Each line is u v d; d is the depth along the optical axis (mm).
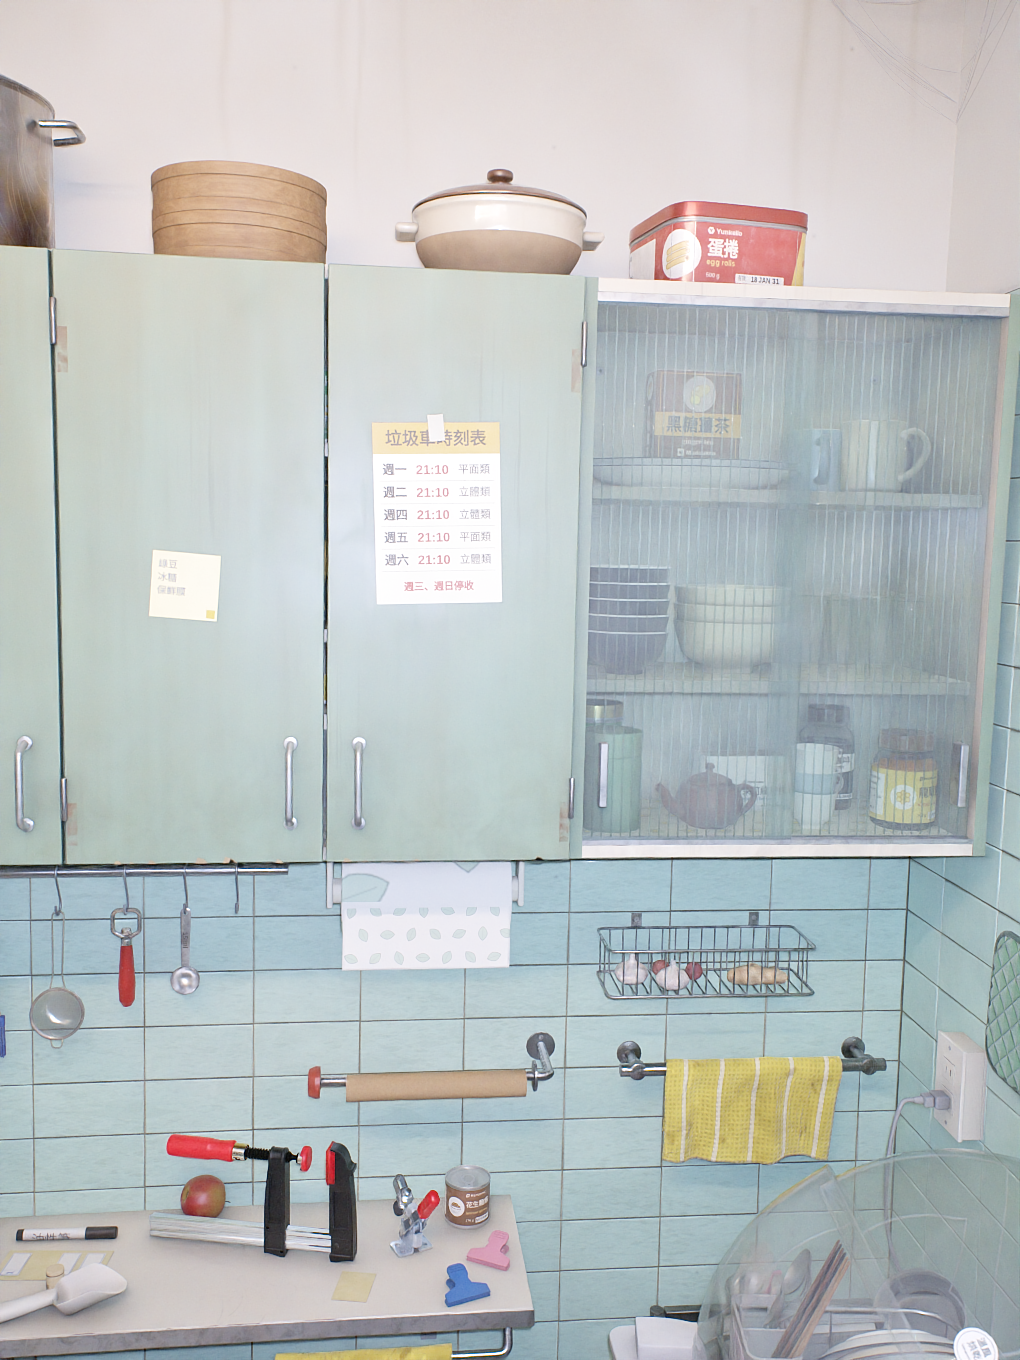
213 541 1434
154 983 1788
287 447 1432
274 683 1461
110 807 1456
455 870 1654
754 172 1753
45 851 1454
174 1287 1640
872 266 1787
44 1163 1800
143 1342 1554
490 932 1655
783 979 1806
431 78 1691
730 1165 1921
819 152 1760
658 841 1554
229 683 1455
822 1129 1845
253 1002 1810
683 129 1735
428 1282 1659
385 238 1707
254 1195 1841
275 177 1451
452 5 1683
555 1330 1919
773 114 1747
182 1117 1815
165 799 1462
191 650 1446
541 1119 1880
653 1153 1904
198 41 1653
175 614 1438
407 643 1473
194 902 1781
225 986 1800
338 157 1689
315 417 1431
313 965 1811
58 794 1448
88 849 1459
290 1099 1830
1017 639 1587
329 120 1682
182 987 1750
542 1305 1912
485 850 1512
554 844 1521
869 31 1749
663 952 1751
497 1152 1876
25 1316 1578
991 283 1669
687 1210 1921
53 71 1638
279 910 1796
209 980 1797
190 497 1426
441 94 1694
